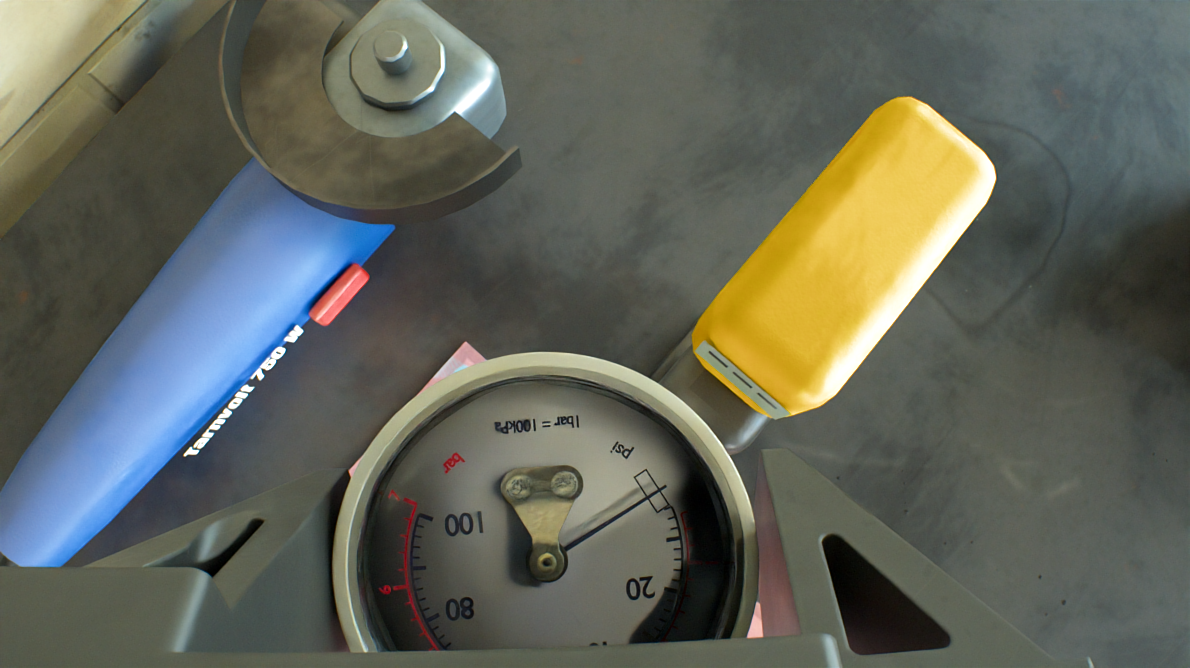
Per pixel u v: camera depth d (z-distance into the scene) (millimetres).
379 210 307
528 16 404
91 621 74
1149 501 374
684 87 400
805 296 221
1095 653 362
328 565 113
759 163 395
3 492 322
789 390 221
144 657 71
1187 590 368
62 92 392
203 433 368
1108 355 385
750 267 226
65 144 418
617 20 405
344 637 117
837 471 373
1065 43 410
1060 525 371
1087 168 400
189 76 395
